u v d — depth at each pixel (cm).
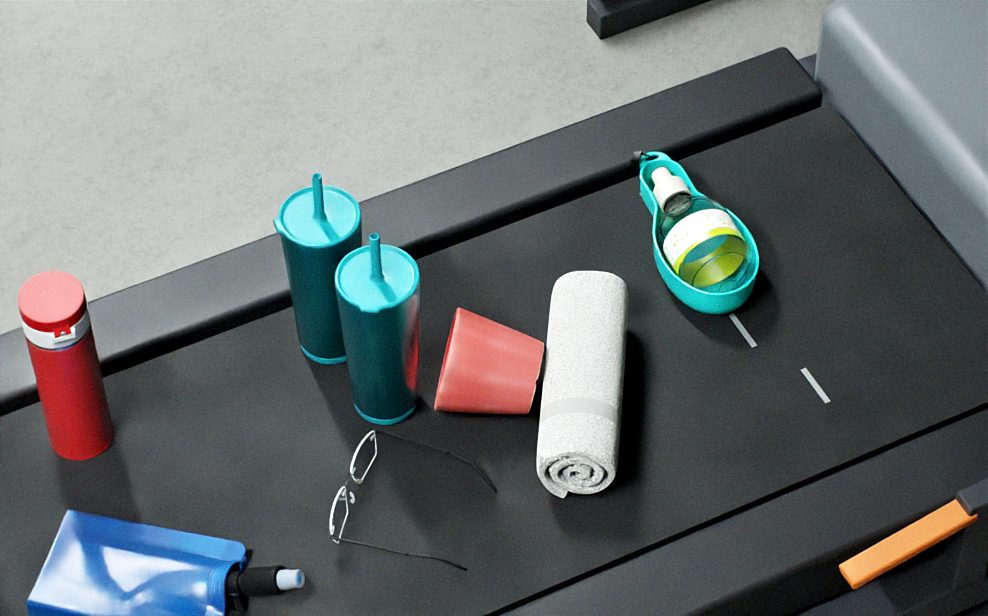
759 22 324.9
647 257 279.2
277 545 255.1
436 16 326.4
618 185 286.2
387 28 325.1
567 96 316.7
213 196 306.5
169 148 311.8
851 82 291.6
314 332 265.6
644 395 266.8
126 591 248.5
